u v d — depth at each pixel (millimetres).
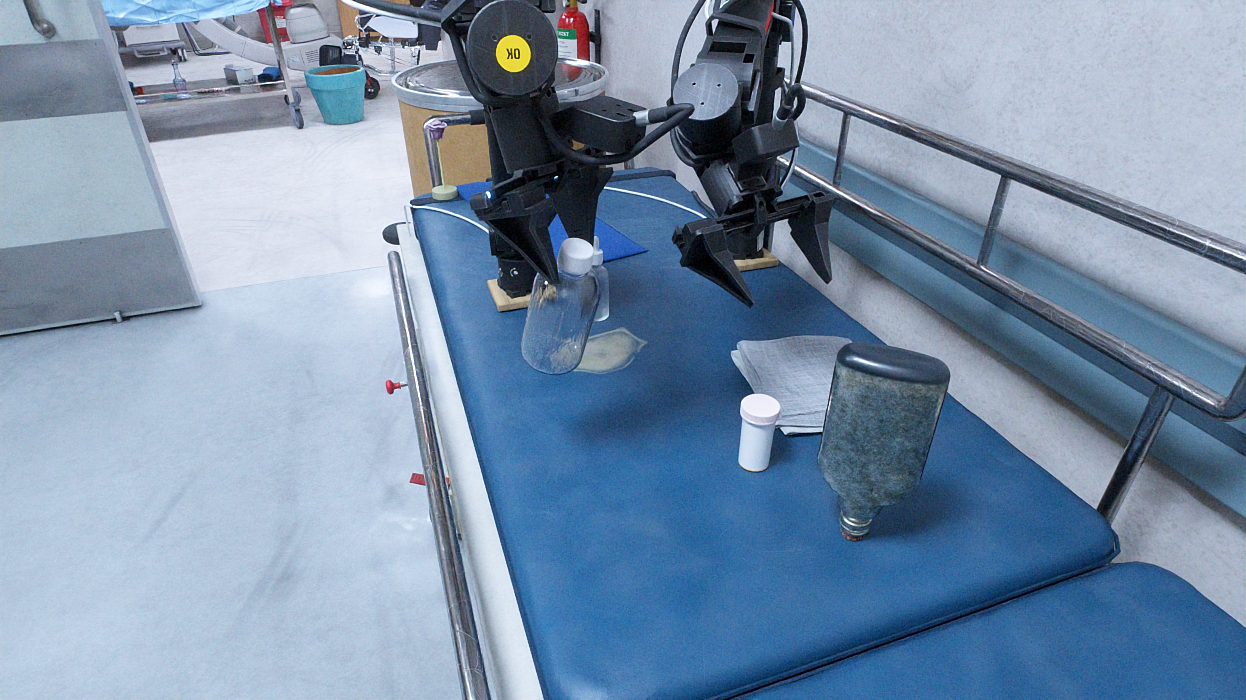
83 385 2252
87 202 2385
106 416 2112
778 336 972
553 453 766
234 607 1528
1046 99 847
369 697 1352
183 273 2603
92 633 1471
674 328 992
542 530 671
